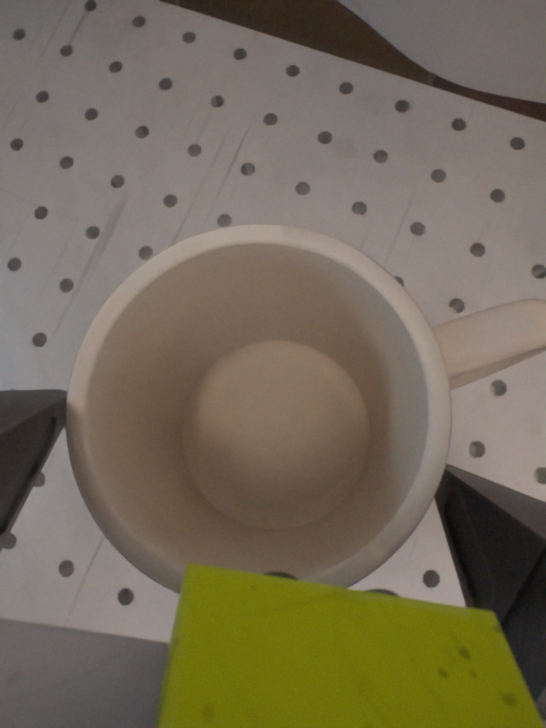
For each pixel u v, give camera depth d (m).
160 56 0.254
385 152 0.239
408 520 0.115
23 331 0.233
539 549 0.095
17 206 0.245
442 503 0.134
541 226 0.228
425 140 0.238
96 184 0.244
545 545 0.094
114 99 0.252
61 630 0.051
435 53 0.234
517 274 0.225
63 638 0.050
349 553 0.118
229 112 0.247
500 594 0.104
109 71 0.255
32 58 0.258
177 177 0.242
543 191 0.231
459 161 0.235
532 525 0.101
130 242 0.238
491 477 0.211
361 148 0.239
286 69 0.250
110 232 0.239
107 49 0.257
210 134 0.245
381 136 0.240
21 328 0.234
